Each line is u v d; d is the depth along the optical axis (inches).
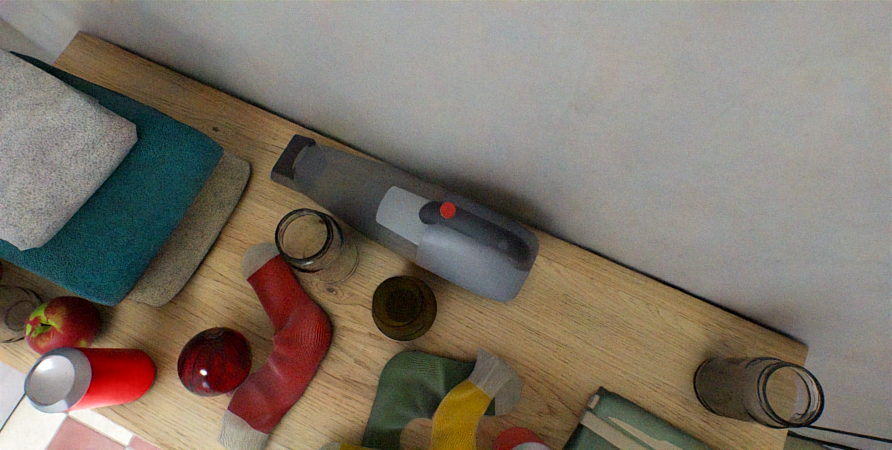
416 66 15.17
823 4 7.80
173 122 19.79
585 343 22.35
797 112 10.10
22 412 49.18
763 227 14.89
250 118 25.52
